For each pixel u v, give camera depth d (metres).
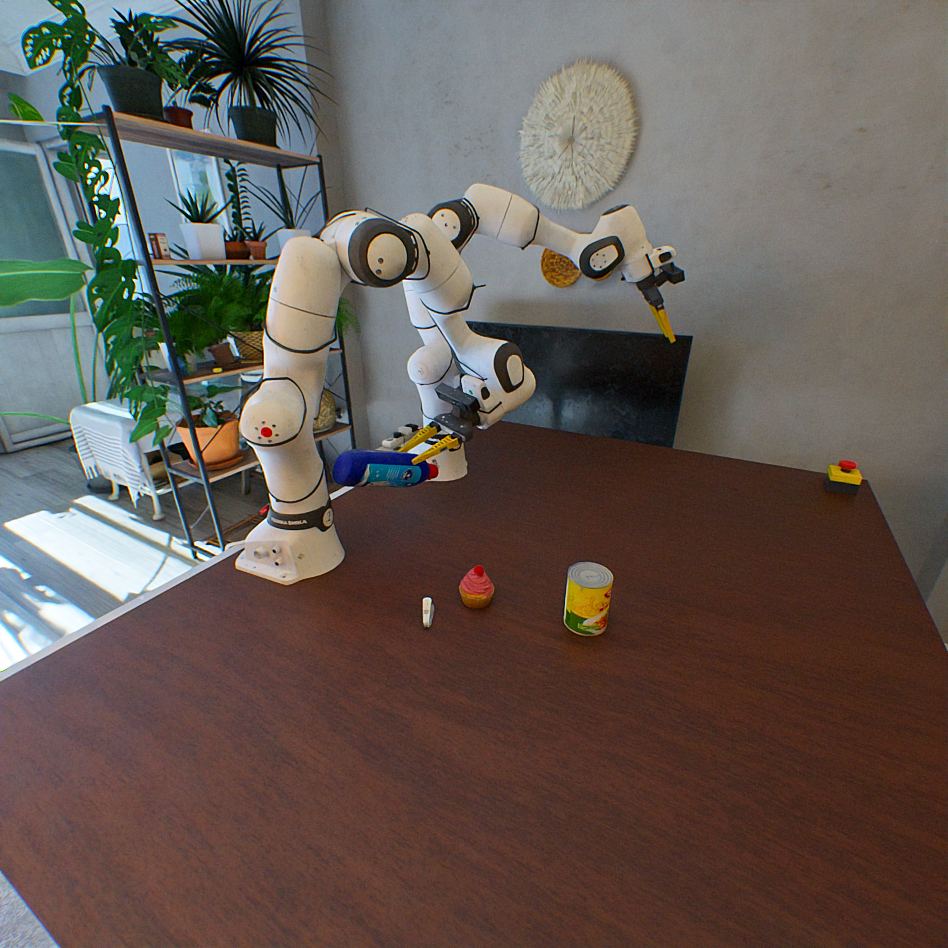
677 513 1.214
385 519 1.186
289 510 0.917
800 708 0.683
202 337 2.018
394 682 0.726
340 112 2.396
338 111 2.400
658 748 0.627
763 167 1.660
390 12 2.100
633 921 0.463
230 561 1.020
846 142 1.536
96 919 0.464
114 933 0.454
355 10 2.174
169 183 2.990
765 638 0.811
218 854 0.515
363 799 0.568
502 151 2.075
